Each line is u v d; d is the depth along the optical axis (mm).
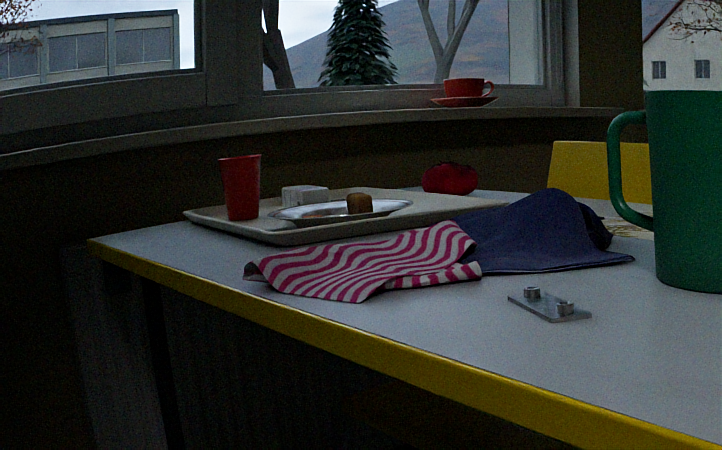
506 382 397
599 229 765
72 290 1193
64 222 1233
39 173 1174
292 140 1543
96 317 1237
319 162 1603
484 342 459
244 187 1093
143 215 1348
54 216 1216
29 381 1241
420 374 451
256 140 1484
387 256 669
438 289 600
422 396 1177
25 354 1226
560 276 637
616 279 623
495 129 1928
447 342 461
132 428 1329
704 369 403
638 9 2211
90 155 1127
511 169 1997
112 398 1285
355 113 1484
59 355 1279
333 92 1646
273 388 1536
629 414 346
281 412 1564
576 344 451
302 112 1604
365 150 1677
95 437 1274
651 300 552
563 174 1377
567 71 2128
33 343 1235
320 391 1623
